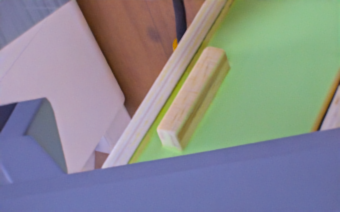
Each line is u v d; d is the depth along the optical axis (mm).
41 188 71
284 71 252
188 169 68
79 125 425
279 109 241
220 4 282
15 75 383
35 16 216
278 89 247
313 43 257
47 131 121
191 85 249
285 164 65
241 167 66
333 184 60
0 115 119
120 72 449
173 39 397
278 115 239
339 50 250
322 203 58
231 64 263
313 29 261
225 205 61
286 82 248
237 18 279
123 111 459
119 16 410
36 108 117
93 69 430
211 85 251
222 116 247
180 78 262
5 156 102
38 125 116
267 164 66
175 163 71
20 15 213
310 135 70
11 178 93
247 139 237
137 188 67
